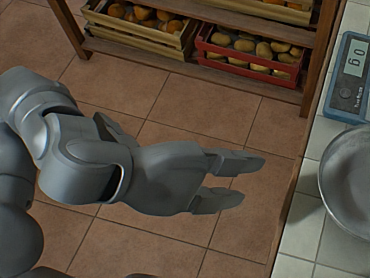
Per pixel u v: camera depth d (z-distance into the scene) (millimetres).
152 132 1677
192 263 1445
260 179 1623
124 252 1441
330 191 693
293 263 643
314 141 752
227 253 1474
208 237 1494
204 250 1470
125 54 1734
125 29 1652
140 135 1666
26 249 410
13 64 1771
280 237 661
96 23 1707
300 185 707
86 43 1742
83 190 382
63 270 1395
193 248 1470
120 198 411
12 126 456
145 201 438
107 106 1715
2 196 426
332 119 766
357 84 786
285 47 1656
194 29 1744
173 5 1399
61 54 1820
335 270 644
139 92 1763
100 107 1712
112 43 1755
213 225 1517
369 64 813
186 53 1719
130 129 1674
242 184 1605
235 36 1766
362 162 732
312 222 678
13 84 472
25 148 472
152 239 1472
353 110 757
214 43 1735
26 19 1896
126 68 1817
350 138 707
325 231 672
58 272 426
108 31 1698
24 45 1825
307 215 683
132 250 1447
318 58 1417
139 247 1454
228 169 497
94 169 381
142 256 1440
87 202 392
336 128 770
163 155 433
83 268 1403
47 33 1869
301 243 659
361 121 749
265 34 1383
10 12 1907
